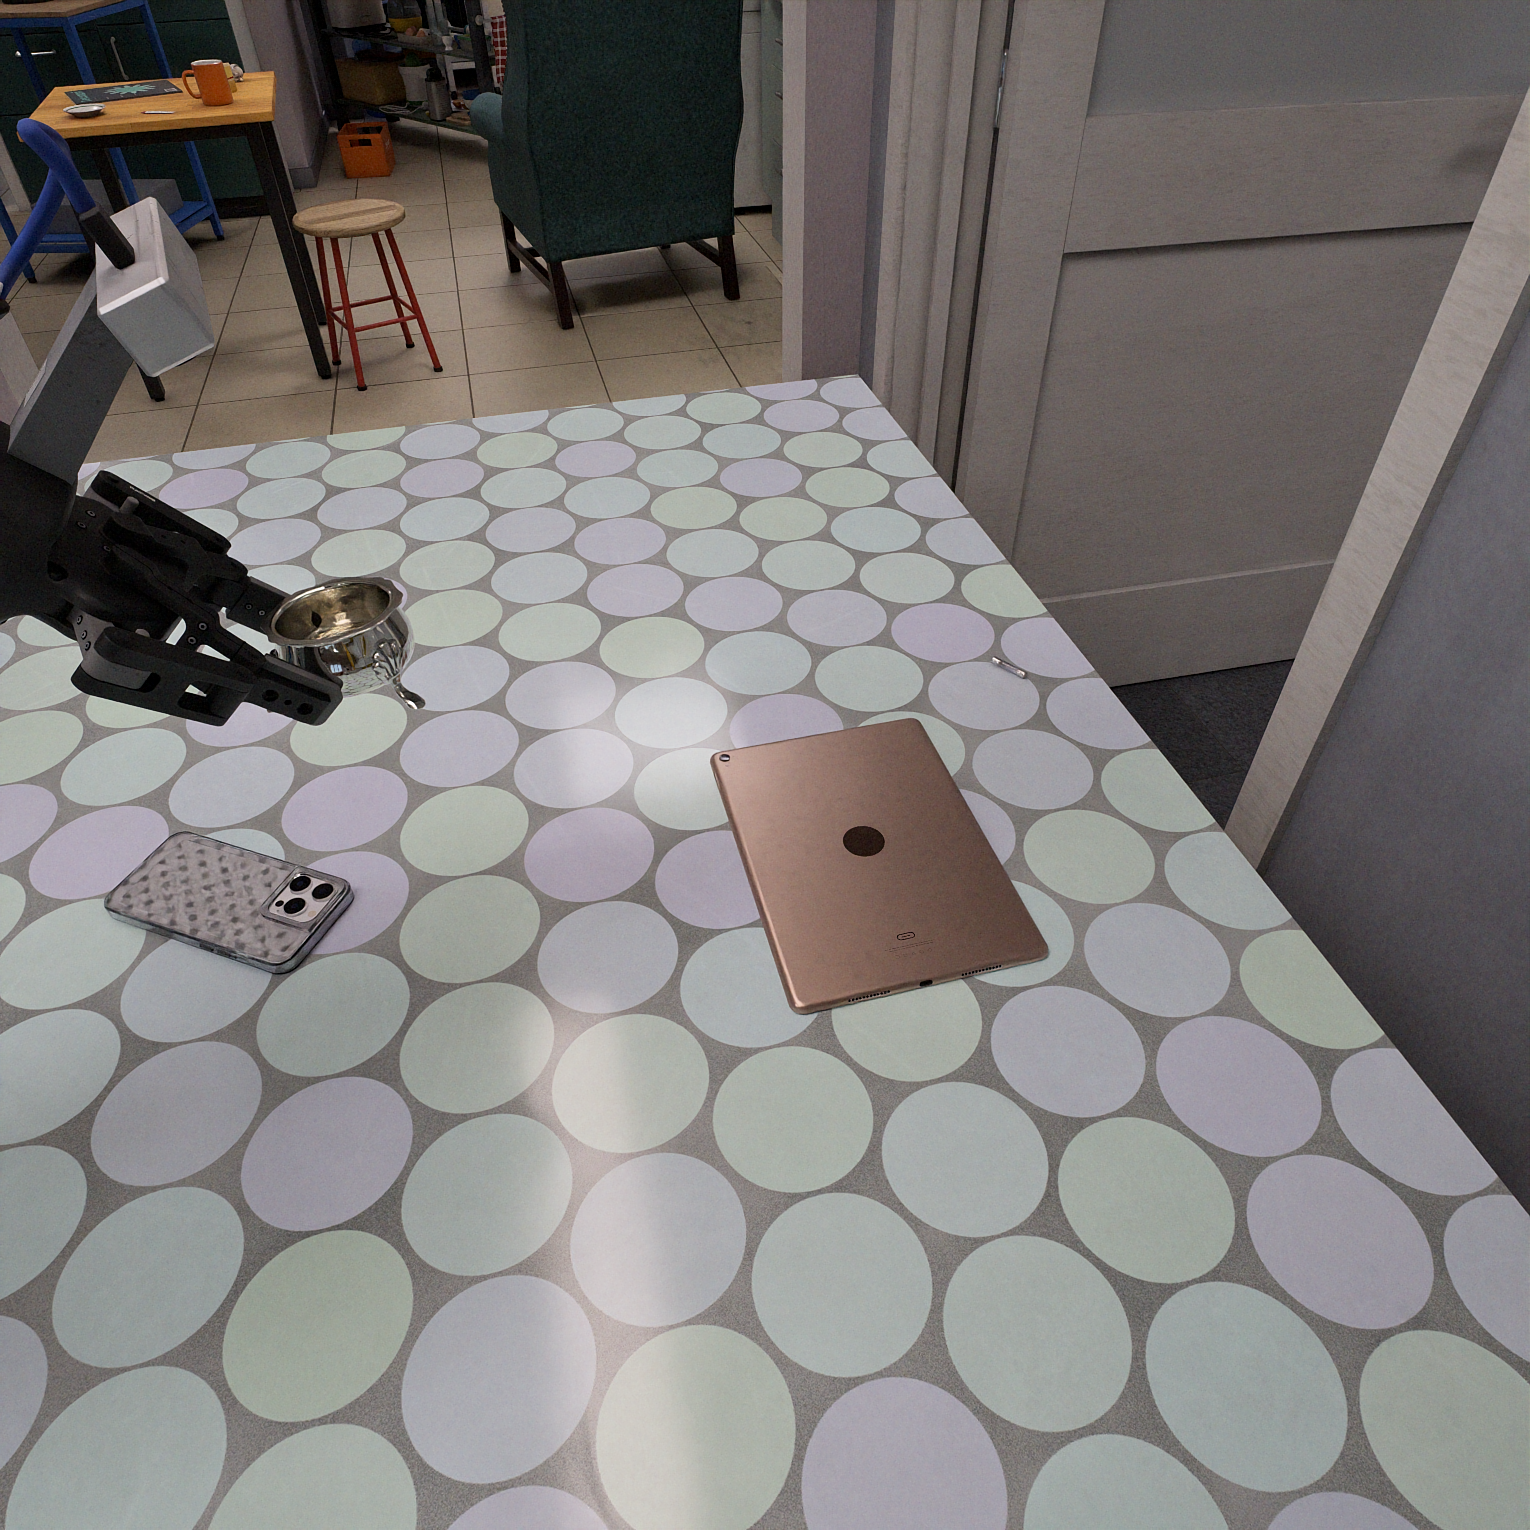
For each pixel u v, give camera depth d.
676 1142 0.567
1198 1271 0.515
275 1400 0.475
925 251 1.491
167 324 0.337
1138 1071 0.596
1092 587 1.943
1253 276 1.599
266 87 3.006
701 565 0.994
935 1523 0.440
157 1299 0.508
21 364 1.493
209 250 4.269
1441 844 0.737
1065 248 1.491
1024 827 0.738
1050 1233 0.529
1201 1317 0.499
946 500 1.083
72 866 0.717
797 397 1.272
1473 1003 0.735
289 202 3.363
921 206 1.448
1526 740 0.656
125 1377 0.482
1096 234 1.488
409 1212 0.539
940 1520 0.441
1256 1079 0.592
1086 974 0.646
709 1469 0.455
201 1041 0.615
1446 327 0.645
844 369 1.748
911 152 1.398
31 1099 0.587
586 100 3.163
